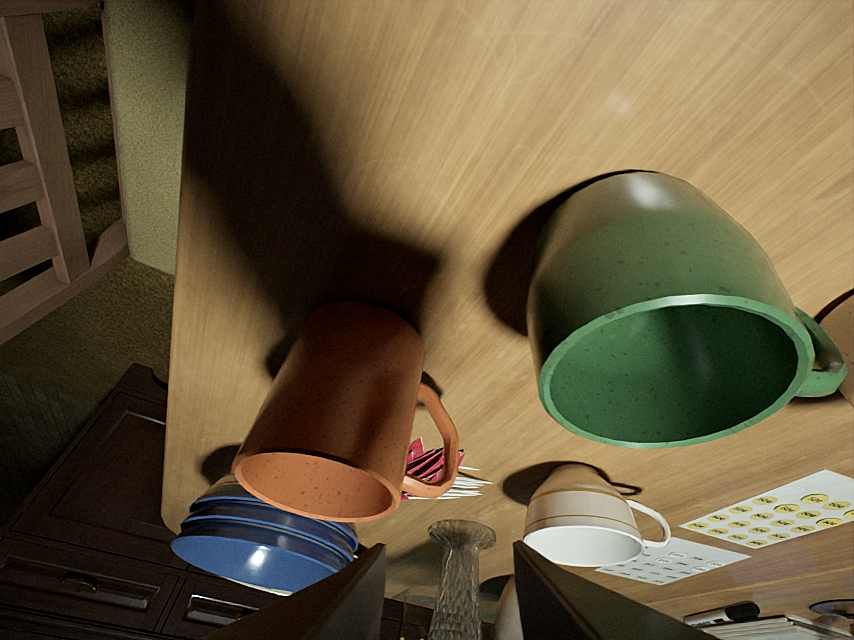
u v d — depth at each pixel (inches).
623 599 3.00
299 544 12.34
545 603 3.40
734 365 6.46
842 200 6.82
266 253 8.92
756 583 20.20
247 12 5.86
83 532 52.40
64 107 38.35
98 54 34.82
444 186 7.40
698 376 6.94
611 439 6.59
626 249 5.15
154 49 17.11
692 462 13.02
